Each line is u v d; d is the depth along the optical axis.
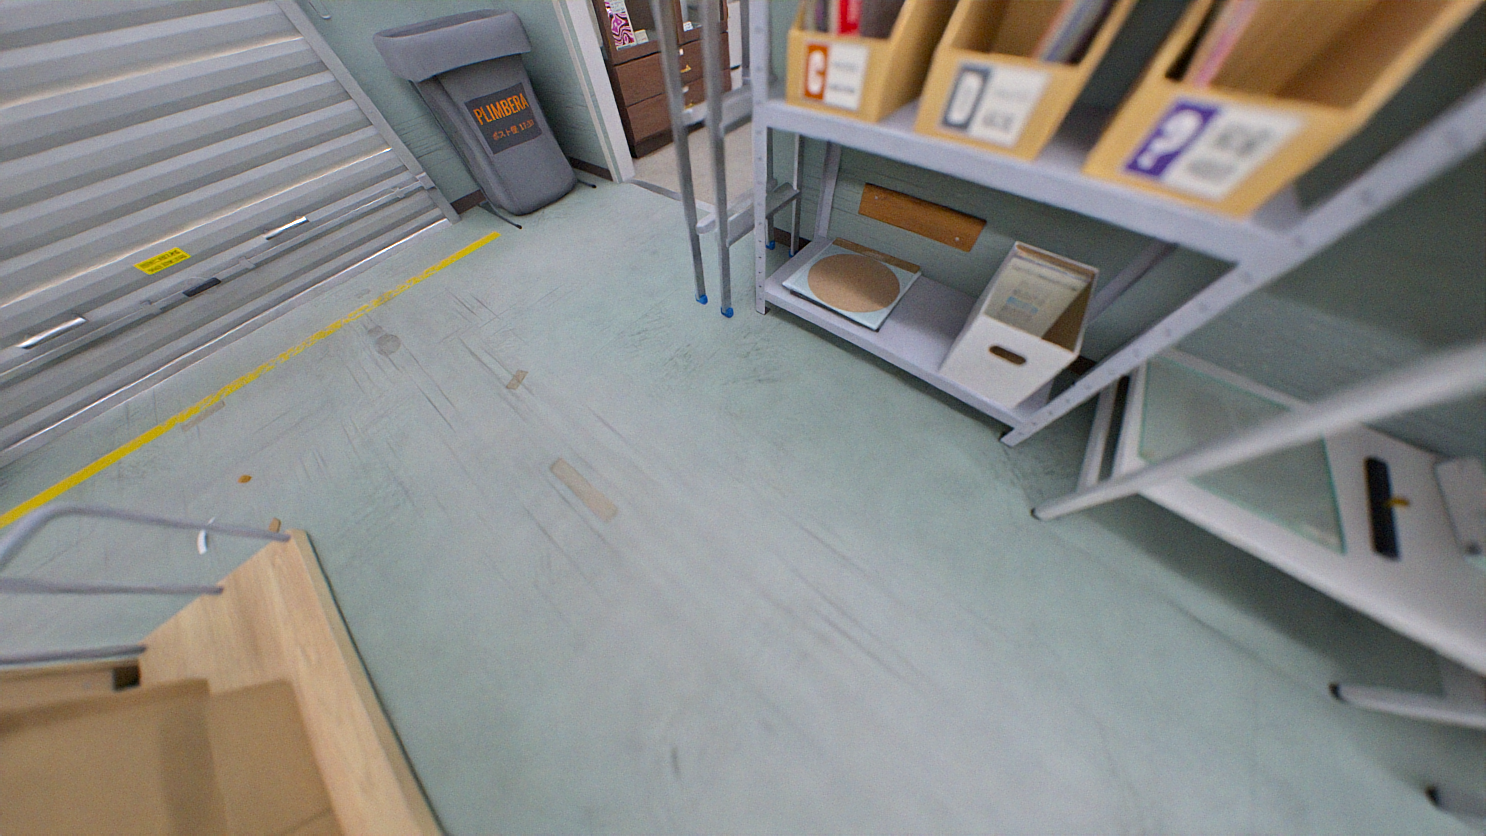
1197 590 0.638
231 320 1.173
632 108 1.608
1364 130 0.428
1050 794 0.504
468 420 0.947
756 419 0.903
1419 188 0.429
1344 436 0.568
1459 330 0.480
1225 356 0.695
